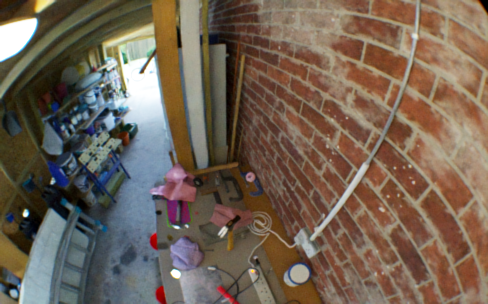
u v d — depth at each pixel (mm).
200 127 1479
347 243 546
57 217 1262
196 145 1593
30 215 1145
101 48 2243
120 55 4374
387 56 280
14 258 514
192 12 845
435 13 90
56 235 1176
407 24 182
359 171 449
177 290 764
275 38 727
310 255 748
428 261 212
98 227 1627
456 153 164
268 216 1142
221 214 1134
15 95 807
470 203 121
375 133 391
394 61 267
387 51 274
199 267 879
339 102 499
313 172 713
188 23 891
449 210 180
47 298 662
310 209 774
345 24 355
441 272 157
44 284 728
